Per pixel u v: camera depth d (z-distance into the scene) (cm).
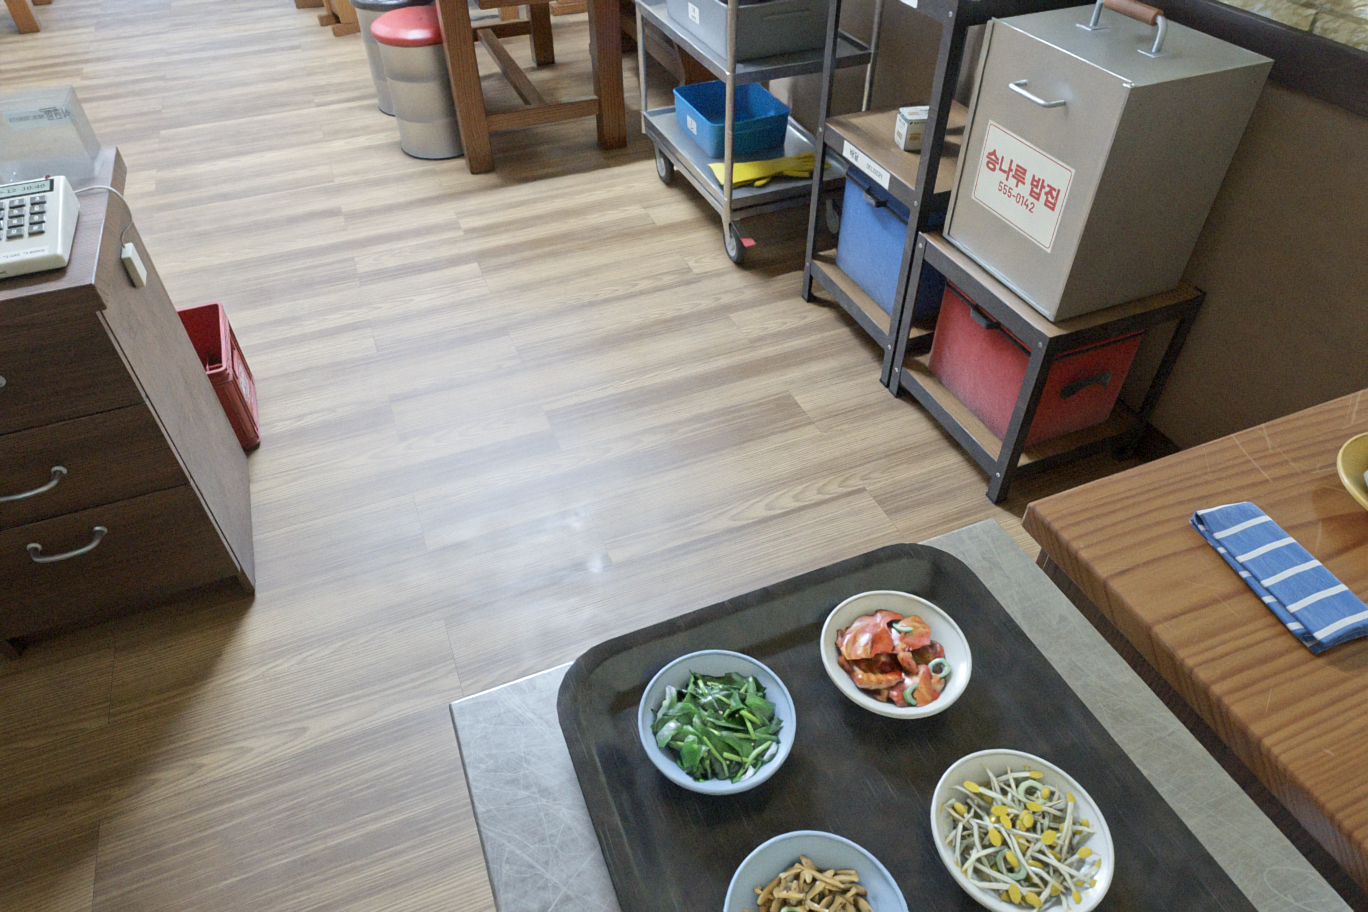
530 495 194.5
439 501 193.4
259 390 223.1
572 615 170.3
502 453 204.7
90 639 167.3
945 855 49.0
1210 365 177.9
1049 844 50.6
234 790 144.8
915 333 214.5
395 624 169.1
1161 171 149.2
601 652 59.8
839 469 199.5
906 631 60.5
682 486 196.0
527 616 170.2
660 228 282.8
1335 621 63.6
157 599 169.9
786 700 56.7
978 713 58.2
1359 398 83.9
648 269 264.3
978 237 178.2
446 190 304.2
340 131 342.5
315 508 192.2
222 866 135.8
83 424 136.9
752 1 277.4
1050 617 64.3
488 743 57.3
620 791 53.5
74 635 168.0
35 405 132.2
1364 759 56.9
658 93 368.0
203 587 172.3
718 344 235.6
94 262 124.6
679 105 286.6
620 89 313.8
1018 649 59.7
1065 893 48.6
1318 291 153.4
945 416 199.9
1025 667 58.9
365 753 149.5
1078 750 55.1
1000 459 184.5
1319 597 65.3
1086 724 55.5
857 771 55.3
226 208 296.1
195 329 212.8
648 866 50.2
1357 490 72.4
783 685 57.1
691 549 182.4
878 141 206.7
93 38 428.3
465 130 302.1
